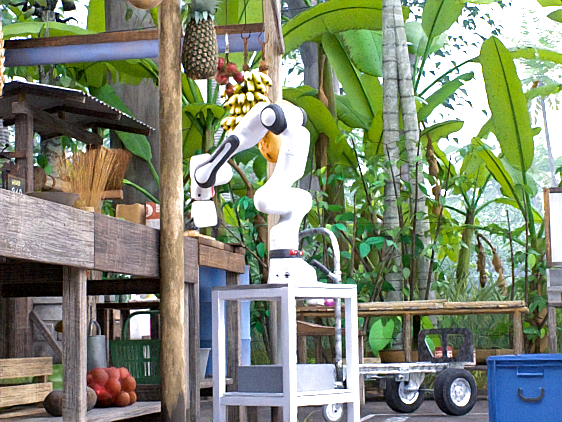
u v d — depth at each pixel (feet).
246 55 18.368
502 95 33.031
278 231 16.468
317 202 32.400
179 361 14.121
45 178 27.716
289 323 15.576
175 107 14.416
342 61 41.031
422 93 42.358
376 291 34.107
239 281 18.417
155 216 16.386
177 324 14.155
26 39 21.552
